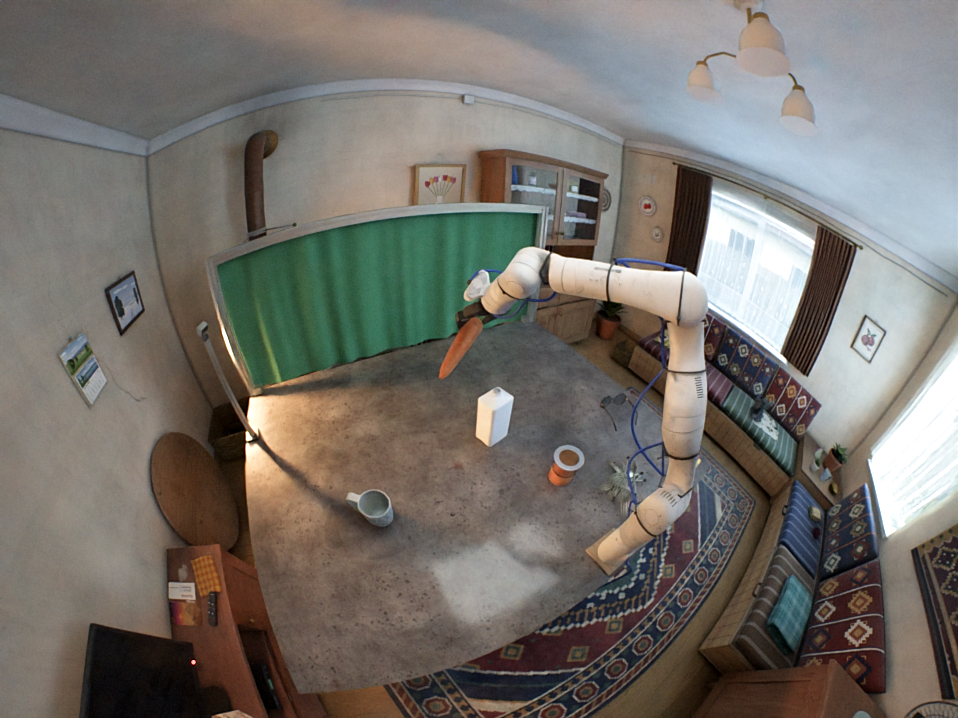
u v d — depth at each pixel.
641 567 1.164
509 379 1.266
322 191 1.490
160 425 0.875
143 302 0.799
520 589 0.564
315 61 0.594
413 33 0.545
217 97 0.467
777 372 1.486
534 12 0.360
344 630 0.412
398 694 0.561
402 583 0.567
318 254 1.000
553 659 0.764
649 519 0.446
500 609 0.515
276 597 0.431
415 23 0.458
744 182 1.257
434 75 1.131
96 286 0.336
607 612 0.962
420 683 0.643
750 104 0.338
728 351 2.007
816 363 1.069
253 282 0.893
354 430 0.995
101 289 0.377
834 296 0.735
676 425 0.402
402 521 0.728
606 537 0.665
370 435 0.983
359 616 0.460
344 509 0.733
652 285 0.377
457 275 1.375
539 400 1.164
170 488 0.732
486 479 0.864
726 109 0.519
